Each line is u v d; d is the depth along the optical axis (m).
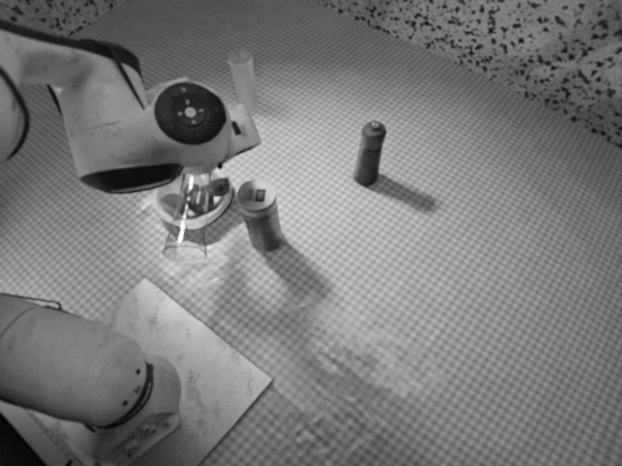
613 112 0.937
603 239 0.867
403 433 0.695
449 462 0.670
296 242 0.870
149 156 0.438
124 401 0.391
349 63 1.133
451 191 0.928
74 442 0.621
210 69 1.128
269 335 0.777
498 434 0.689
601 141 1.002
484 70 1.092
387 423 0.703
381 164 0.966
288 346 0.767
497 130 1.014
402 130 1.015
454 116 1.037
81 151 0.436
